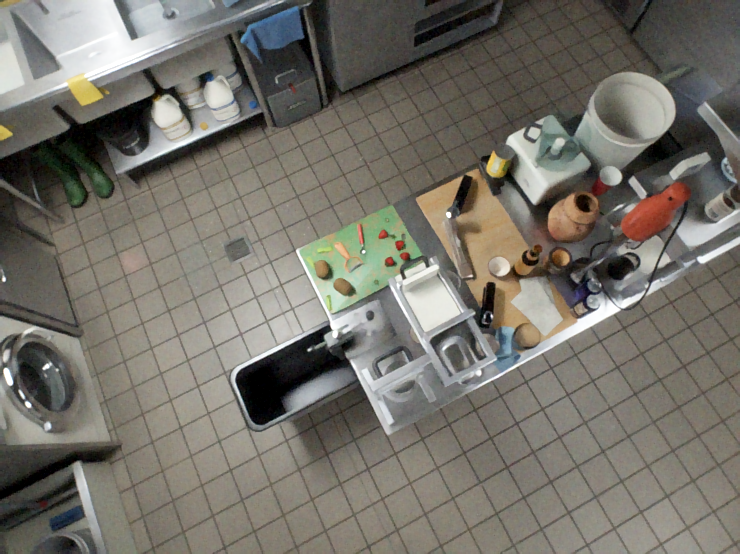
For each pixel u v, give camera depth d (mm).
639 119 1812
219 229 2809
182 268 2742
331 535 2305
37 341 2175
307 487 2374
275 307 2657
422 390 1626
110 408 2511
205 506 2357
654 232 1257
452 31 3016
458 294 1596
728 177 1329
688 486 2335
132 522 2344
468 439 2424
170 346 2604
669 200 1138
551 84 3065
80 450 2173
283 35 2271
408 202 1841
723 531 2272
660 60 2999
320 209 2834
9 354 1958
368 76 2949
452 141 2954
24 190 2919
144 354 2594
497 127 2978
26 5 2205
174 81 2389
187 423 2480
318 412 2481
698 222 1296
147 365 2576
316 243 1785
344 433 2446
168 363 2576
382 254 1766
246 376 2059
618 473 2360
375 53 2801
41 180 2937
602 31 3185
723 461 2367
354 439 2438
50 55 2433
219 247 2775
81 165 2773
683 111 1821
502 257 1703
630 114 1832
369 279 1738
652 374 2500
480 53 3152
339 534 2306
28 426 1926
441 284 1622
